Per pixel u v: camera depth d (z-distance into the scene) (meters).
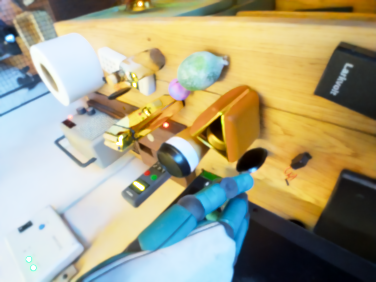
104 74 0.545
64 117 1.047
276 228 0.297
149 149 0.573
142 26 0.356
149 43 0.369
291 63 0.236
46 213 0.555
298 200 0.349
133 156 0.723
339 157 0.260
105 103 0.625
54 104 1.189
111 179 0.674
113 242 0.510
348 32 0.186
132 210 0.575
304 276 0.246
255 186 0.402
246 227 0.190
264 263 0.264
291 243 0.278
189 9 0.383
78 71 0.492
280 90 0.263
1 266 0.493
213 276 0.139
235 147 0.271
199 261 0.131
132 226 0.538
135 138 0.335
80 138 0.541
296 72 0.238
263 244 0.283
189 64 0.274
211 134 0.299
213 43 0.287
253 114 0.280
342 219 0.292
